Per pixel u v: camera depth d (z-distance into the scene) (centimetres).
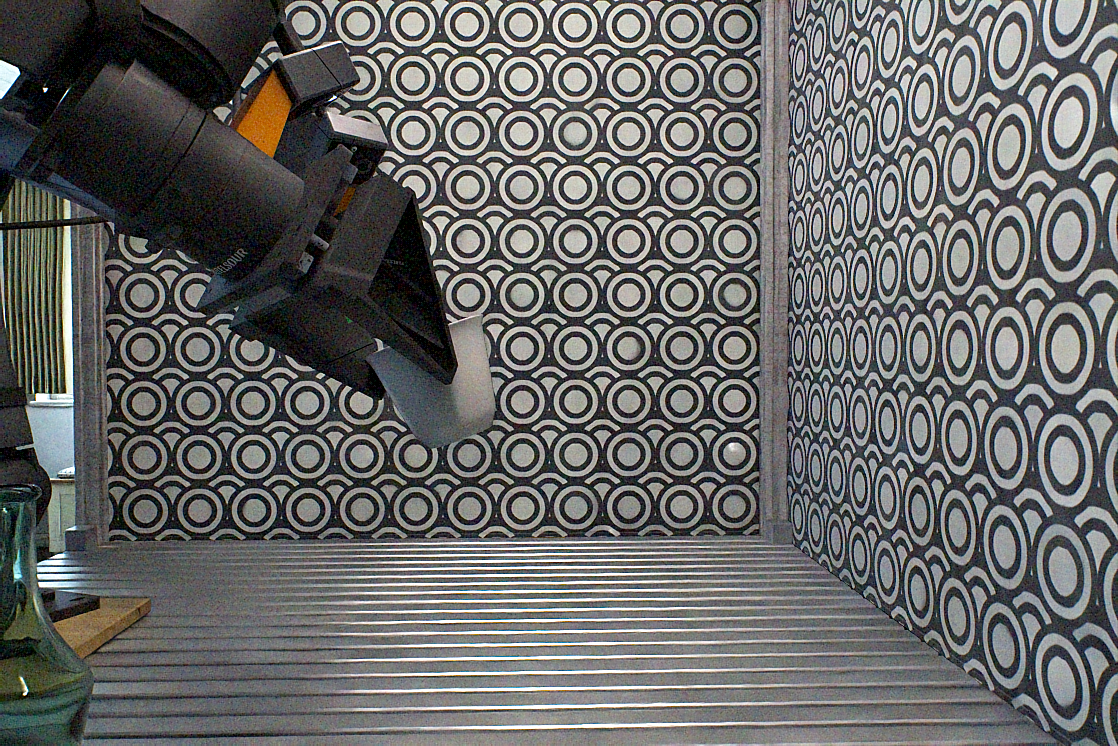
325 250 41.9
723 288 120.7
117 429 118.7
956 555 71.9
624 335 120.5
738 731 59.6
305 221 41.0
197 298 118.6
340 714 63.5
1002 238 64.7
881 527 87.1
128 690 67.1
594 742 58.0
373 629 81.5
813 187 107.4
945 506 73.7
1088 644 55.0
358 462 119.8
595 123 119.6
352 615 85.7
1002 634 64.9
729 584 96.5
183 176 39.9
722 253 120.6
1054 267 58.4
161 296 118.4
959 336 71.2
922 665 71.9
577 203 119.8
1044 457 59.6
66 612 80.0
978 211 68.2
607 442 120.8
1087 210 54.9
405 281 45.4
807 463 110.1
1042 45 59.6
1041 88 59.8
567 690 67.4
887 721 61.4
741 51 120.0
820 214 104.9
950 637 72.9
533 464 120.6
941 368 74.4
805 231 110.5
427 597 91.8
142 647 76.7
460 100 119.0
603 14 119.3
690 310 120.7
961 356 70.9
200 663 73.2
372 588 95.3
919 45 78.3
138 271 118.3
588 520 121.0
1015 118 63.0
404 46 118.6
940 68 74.3
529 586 96.0
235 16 41.7
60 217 516.8
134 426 118.8
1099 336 53.8
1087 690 55.1
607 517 121.1
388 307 45.2
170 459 119.0
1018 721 61.6
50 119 37.6
